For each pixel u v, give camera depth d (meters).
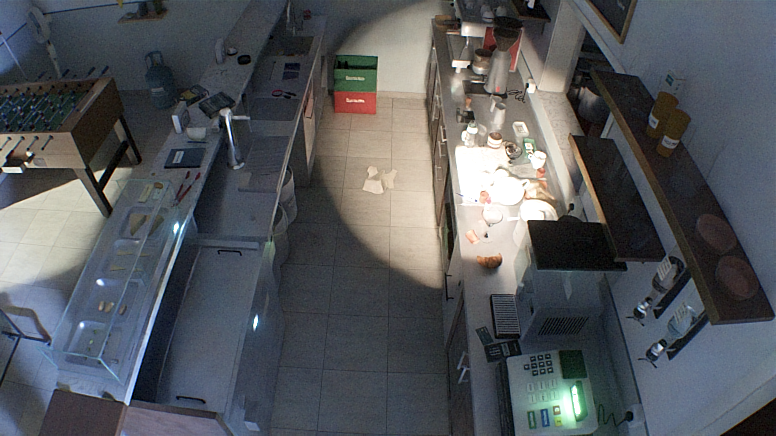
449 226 3.490
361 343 2.979
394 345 2.979
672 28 1.472
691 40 1.362
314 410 2.654
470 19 3.231
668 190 1.269
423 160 4.227
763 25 1.002
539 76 3.033
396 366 2.878
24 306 2.943
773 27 0.963
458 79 3.467
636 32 1.739
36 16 3.660
